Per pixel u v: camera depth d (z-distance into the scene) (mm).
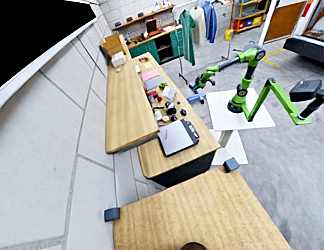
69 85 466
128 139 536
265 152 1558
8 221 157
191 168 1159
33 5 334
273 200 1228
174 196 374
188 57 2626
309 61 2358
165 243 305
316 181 1200
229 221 299
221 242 277
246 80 805
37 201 208
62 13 522
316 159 1323
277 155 1491
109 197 422
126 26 3269
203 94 2445
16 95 247
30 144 240
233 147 1715
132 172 725
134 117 614
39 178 230
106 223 349
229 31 3861
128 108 672
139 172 843
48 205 223
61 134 335
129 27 3311
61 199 254
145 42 3226
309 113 386
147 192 814
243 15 3701
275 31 1993
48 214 215
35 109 283
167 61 3925
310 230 990
